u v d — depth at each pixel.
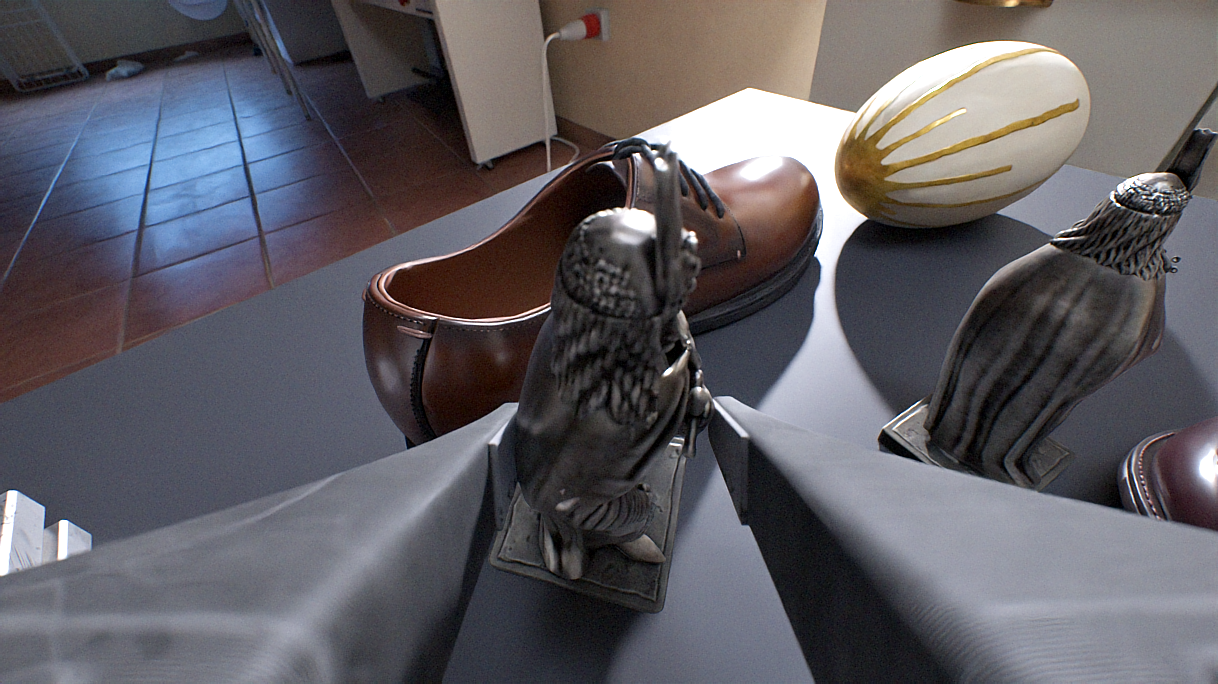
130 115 3.233
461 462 0.063
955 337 0.182
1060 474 0.199
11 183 2.510
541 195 0.222
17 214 2.217
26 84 4.103
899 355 0.252
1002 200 0.287
